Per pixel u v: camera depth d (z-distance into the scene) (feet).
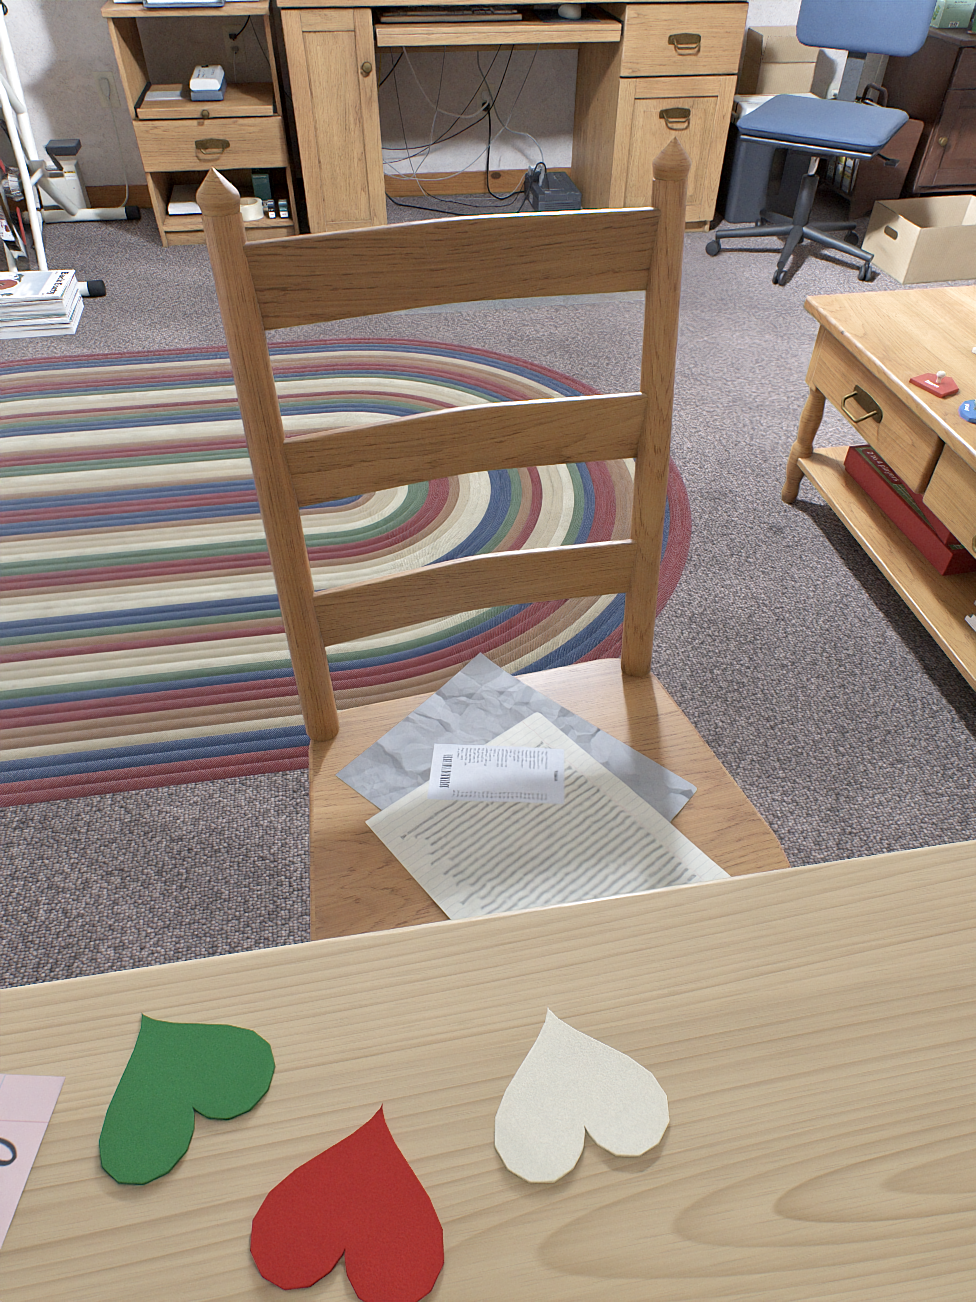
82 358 8.079
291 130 10.958
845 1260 0.993
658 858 2.541
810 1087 1.128
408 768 2.782
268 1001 1.203
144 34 10.049
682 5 9.038
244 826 4.371
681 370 8.053
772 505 6.473
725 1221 1.019
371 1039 1.167
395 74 10.739
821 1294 0.969
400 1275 0.973
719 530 6.238
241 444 6.997
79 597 5.626
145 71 10.089
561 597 2.886
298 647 2.639
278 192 11.028
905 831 4.387
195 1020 1.183
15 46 9.923
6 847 4.270
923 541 5.343
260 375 2.174
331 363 8.054
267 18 8.915
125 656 5.229
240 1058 1.141
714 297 9.299
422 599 2.738
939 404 4.569
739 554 6.035
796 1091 1.124
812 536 6.196
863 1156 1.070
